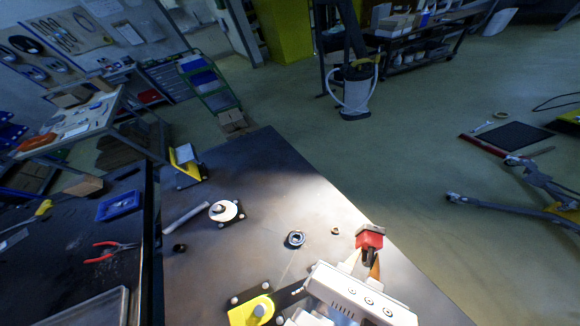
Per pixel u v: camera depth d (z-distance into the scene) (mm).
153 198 864
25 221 802
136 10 2734
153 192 893
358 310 151
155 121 2772
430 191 1367
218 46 5021
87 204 803
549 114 1623
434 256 1092
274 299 360
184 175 792
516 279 954
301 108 2544
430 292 383
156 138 2397
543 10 2610
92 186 830
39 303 540
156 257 716
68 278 576
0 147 2419
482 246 1078
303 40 3609
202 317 434
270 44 3915
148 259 590
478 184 1330
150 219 709
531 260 993
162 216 670
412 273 410
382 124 1980
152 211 747
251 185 685
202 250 549
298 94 2844
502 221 1143
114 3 2600
